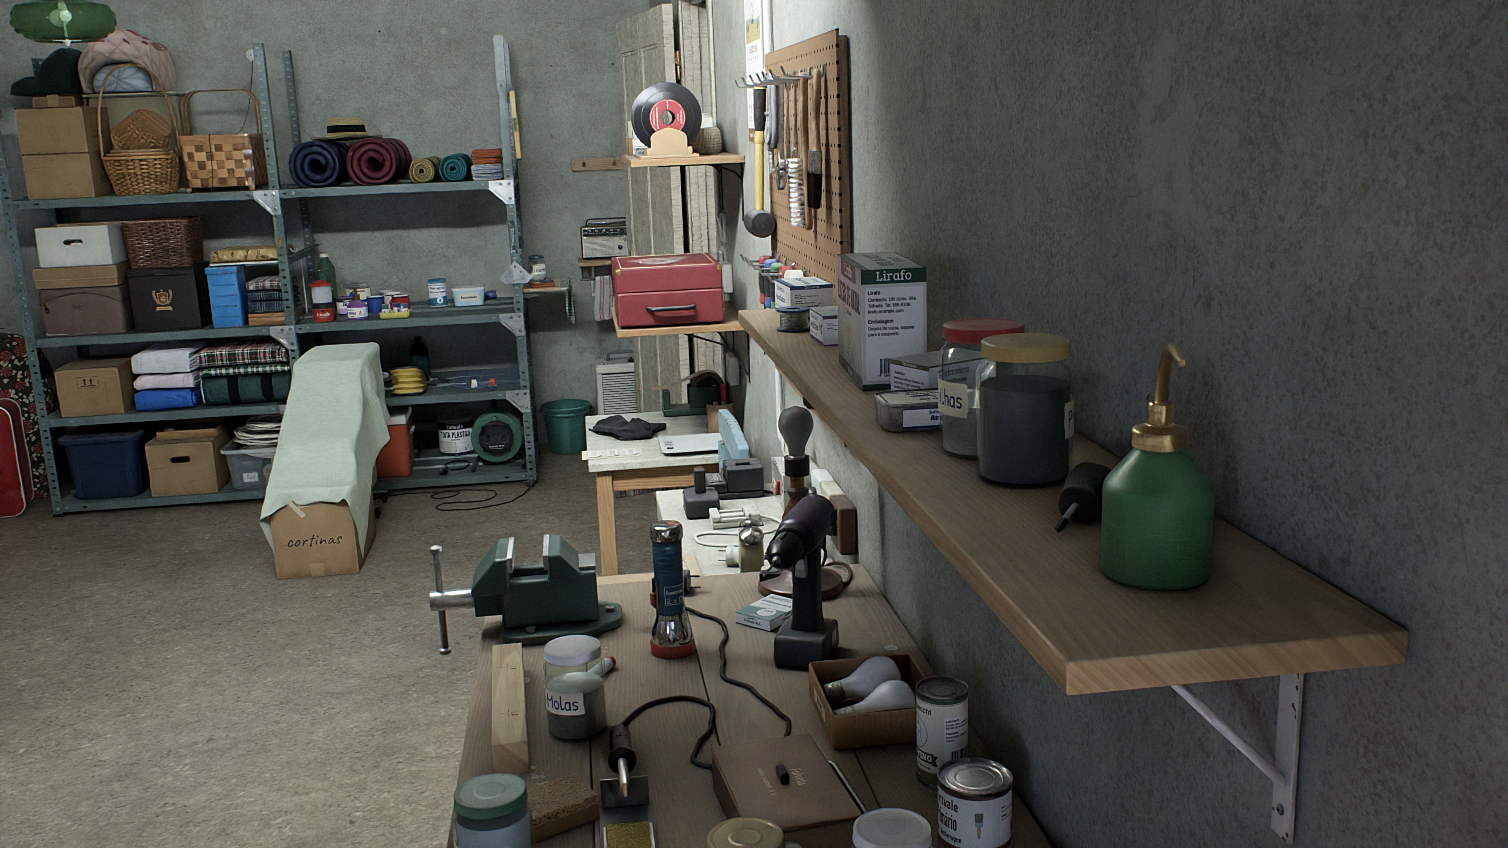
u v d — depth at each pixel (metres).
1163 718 1.046
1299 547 0.827
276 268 6.390
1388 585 0.737
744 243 3.419
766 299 2.711
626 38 5.321
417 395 5.893
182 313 5.692
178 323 5.700
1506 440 0.634
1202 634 0.720
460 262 6.501
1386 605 0.740
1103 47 1.075
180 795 3.278
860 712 1.557
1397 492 0.723
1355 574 0.768
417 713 3.689
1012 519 0.935
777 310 1.794
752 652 1.820
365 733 3.578
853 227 2.078
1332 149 0.762
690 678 1.743
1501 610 0.646
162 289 5.659
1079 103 1.133
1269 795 0.886
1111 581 0.806
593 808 1.386
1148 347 1.027
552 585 1.896
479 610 1.909
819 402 1.368
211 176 5.593
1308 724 0.830
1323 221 0.777
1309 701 0.827
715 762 1.419
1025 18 1.250
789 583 2.019
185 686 3.932
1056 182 1.198
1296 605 0.756
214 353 5.746
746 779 1.369
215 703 3.805
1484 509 0.653
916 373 1.293
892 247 1.832
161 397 5.748
